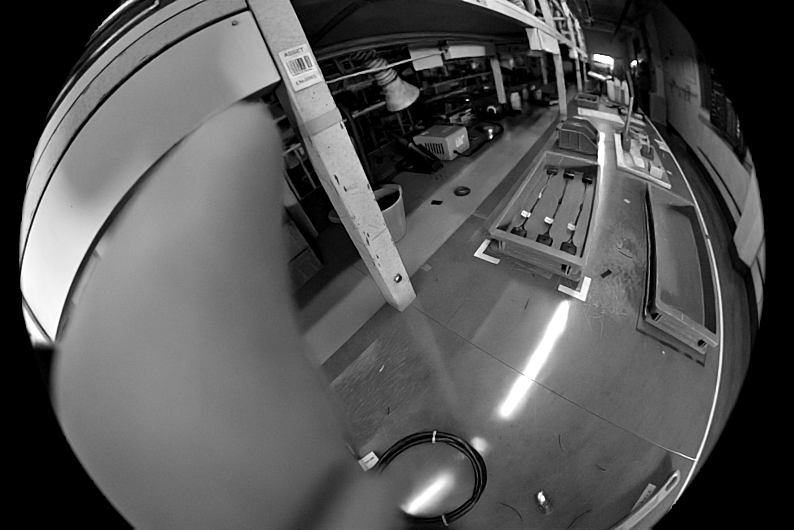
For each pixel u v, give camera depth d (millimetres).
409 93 779
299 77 155
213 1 59
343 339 379
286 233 437
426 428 237
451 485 173
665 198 270
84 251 61
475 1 231
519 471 157
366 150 4167
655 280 186
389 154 979
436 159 716
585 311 260
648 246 252
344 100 5706
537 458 160
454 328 329
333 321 414
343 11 165
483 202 523
